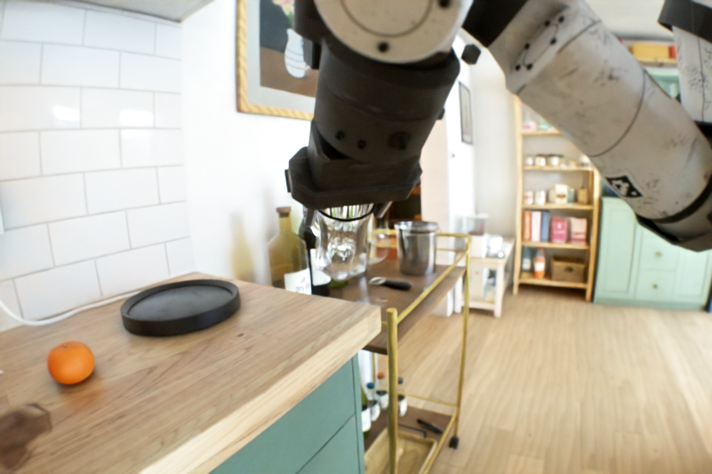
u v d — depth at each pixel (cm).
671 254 204.2
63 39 39.6
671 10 16.0
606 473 91.8
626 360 160.9
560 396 143.9
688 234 16.7
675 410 110.6
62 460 16.4
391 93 17.7
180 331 38.6
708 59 14.6
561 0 14.1
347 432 48.9
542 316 237.0
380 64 16.9
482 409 145.0
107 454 18.2
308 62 28.1
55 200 43.1
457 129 256.4
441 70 17.8
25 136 37.4
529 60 16.2
